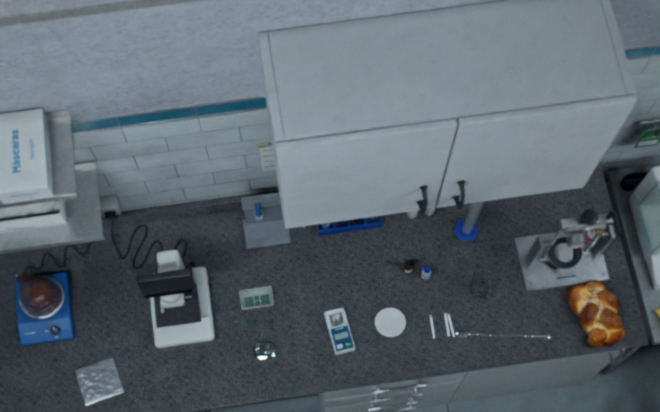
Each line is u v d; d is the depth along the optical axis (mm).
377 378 3366
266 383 3363
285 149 2434
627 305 3443
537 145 2633
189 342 3370
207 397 3349
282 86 2479
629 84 2475
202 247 3520
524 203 3566
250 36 2546
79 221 3045
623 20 2743
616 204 3743
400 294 3460
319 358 3389
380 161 2584
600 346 3361
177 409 3336
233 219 3553
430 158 2612
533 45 2512
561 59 2498
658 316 3593
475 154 2630
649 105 3290
